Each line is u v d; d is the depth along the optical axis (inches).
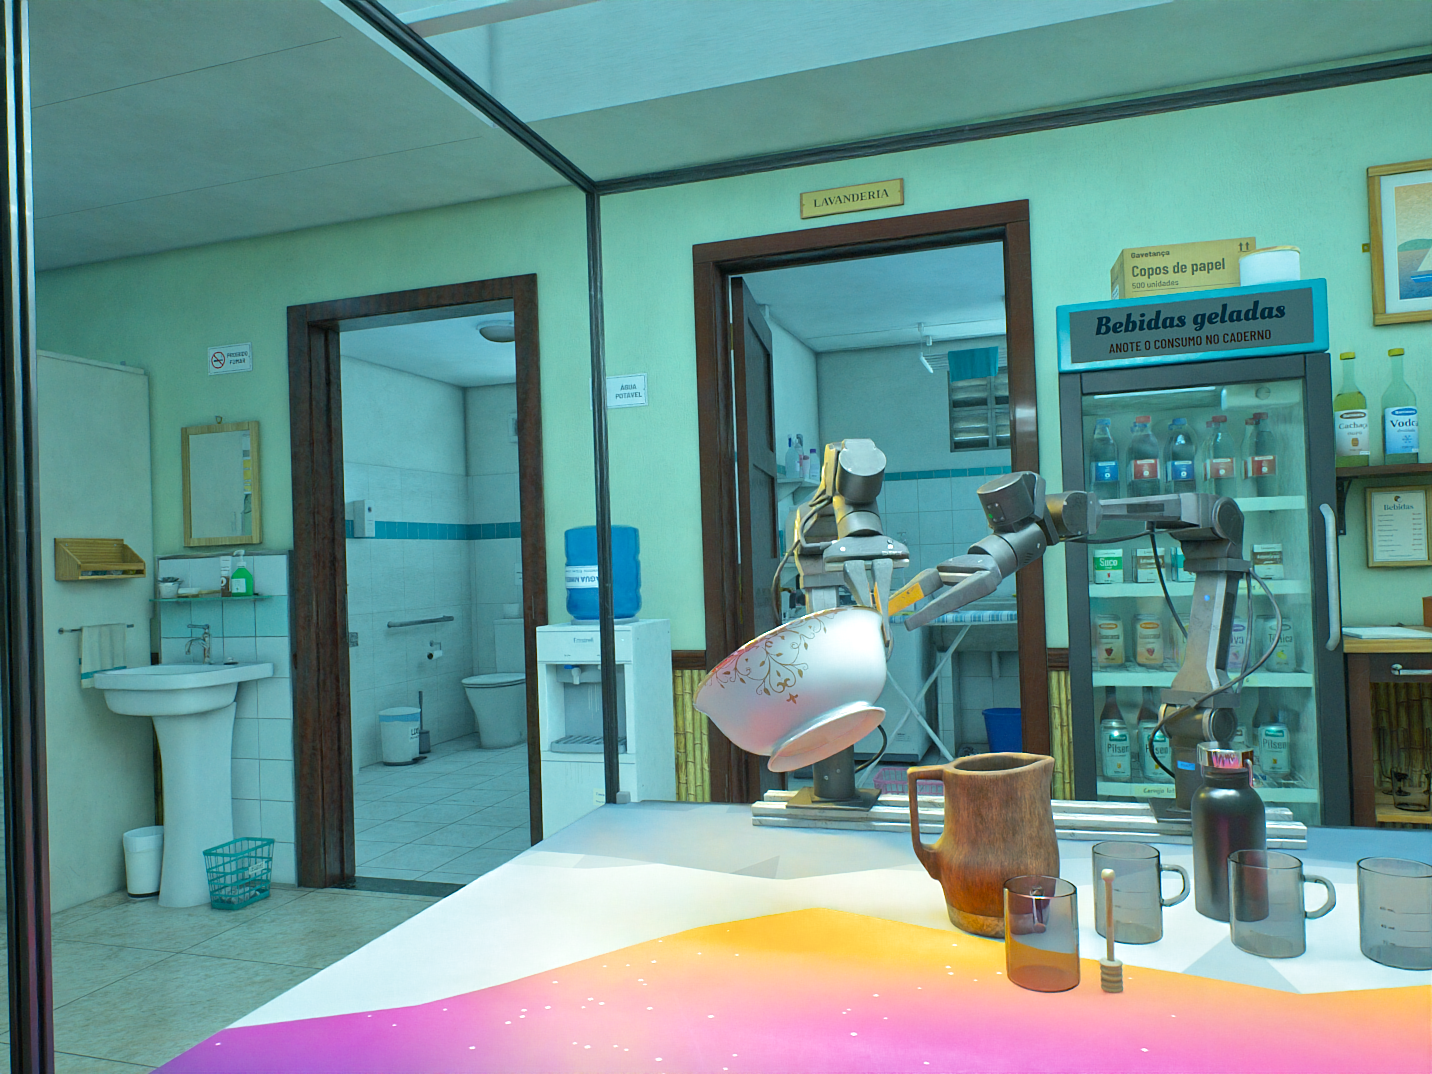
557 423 138.27
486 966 42.00
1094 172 116.96
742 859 55.70
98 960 124.33
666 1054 33.98
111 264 163.12
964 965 40.43
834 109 117.17
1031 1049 33.46
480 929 46.32
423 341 229.05
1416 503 106.28
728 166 67.52
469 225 142.62
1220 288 98.10
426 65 51.60
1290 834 54.08
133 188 133.59
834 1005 37.24
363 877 154.36
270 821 151.80
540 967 41.70
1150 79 112.36
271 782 151.76
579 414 137.25
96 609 150.43
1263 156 111.53
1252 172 111.86
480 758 247.34
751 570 136.23
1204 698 55.86
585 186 68.86
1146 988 37.76
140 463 158.57
